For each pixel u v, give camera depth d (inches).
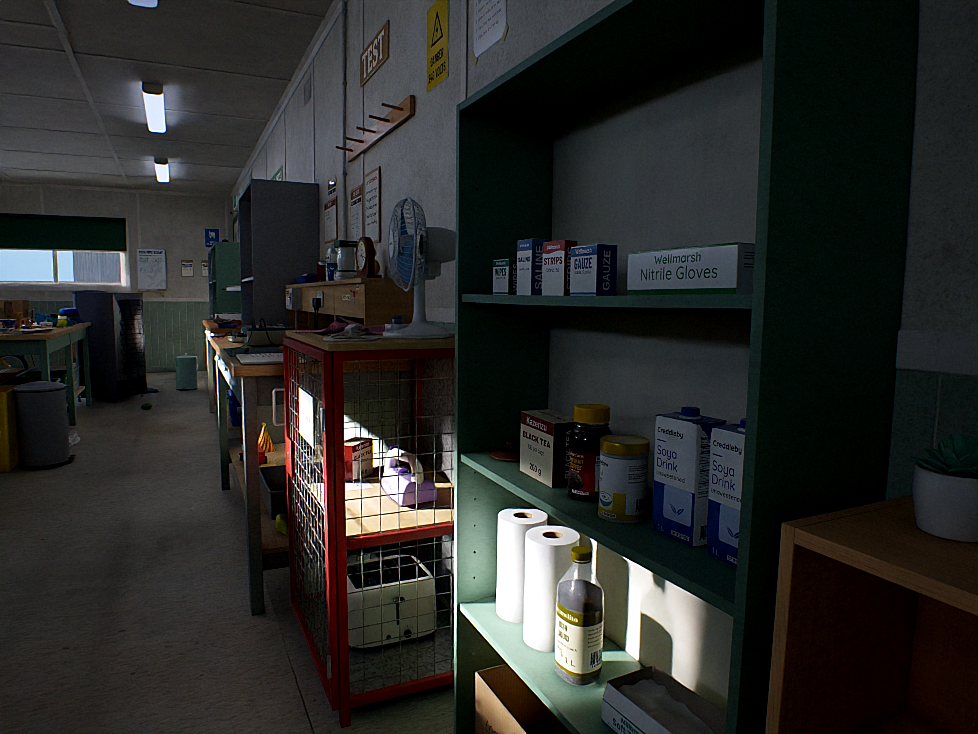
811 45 27.01
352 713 69.49
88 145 255.32
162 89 181.52
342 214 135.85
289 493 87.87
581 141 55.34
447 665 74.41
